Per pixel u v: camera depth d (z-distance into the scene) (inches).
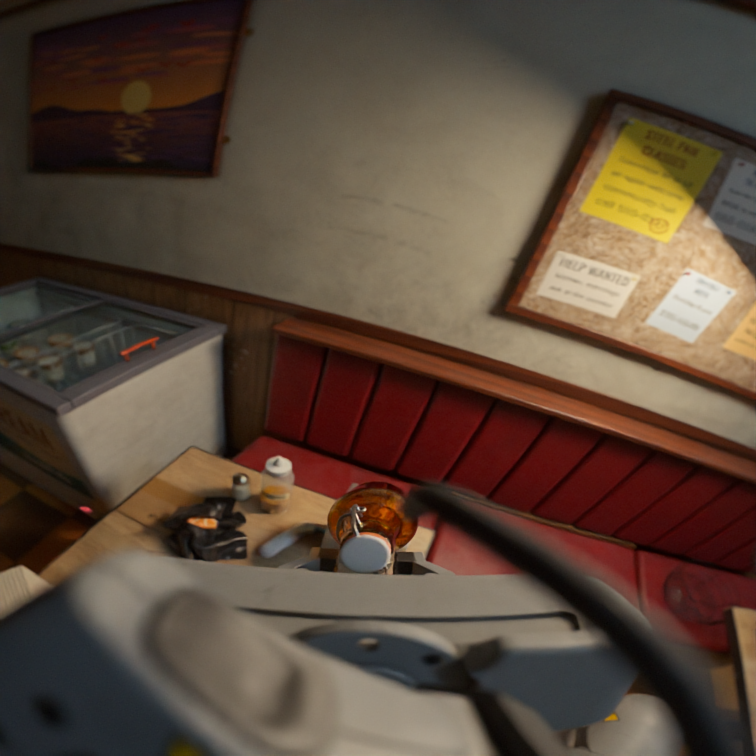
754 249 24.83
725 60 15.51
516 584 5.81
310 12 20.85
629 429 38.27
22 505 49.88
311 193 34.61
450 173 29.87
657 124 21.07
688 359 33.72
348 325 44.19
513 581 5.93
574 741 10.98
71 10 21.74
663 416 39.20
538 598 5.29
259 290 44.47
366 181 32.41
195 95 28.58
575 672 3.47
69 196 41.75
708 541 43.68
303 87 26.76
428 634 3.90
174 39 23.92
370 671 3.62
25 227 47.90
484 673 3.45
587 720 3.54
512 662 3.44
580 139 24.47
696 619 37.41
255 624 2.06
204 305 48.45
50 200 42.98
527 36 19.14
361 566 6.91
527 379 41.90
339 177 32.75
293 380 46.92
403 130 28.04
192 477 31.90
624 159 24.06
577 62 19.72
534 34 18.86
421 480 51.12
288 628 4.39
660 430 39.70
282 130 30.41
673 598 39.71
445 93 24.67
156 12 21.59
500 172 28.58
